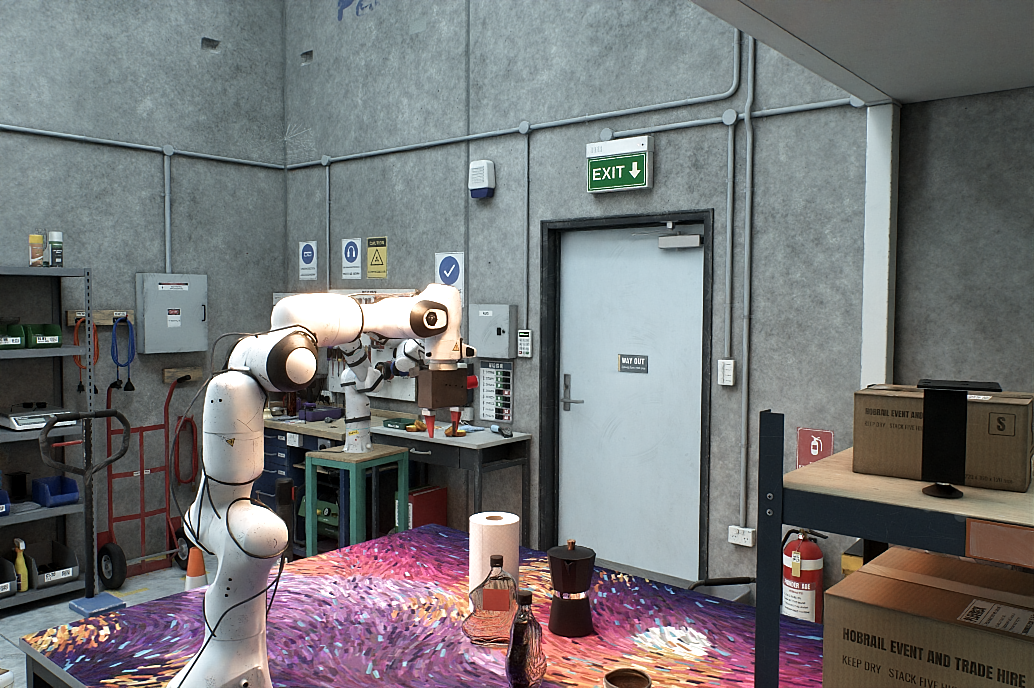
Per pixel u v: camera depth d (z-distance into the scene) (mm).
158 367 5364
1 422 4477
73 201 4929
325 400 5732
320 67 5744
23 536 4784
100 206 5049
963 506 1032
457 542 2661
